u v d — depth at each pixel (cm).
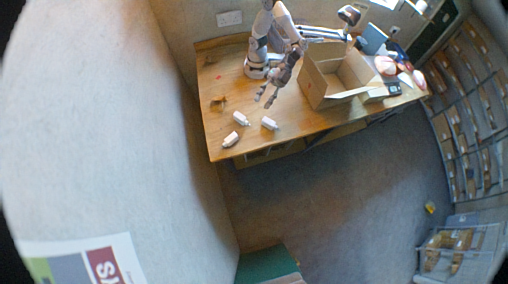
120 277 11.7
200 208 73.1
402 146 175.4
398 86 88.5
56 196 6.8
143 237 25.1
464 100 101.9
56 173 8.0
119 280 11.0
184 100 97.5
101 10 16.3
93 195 15.5
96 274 7.2
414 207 143.0
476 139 84.4
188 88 114.5
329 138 152.4
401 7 71.6
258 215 138.5
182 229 46.2
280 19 44.3
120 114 30.0
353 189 151.7
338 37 56.1
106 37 21.8
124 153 29.2
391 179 157.3
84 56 15.1
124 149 29.6
